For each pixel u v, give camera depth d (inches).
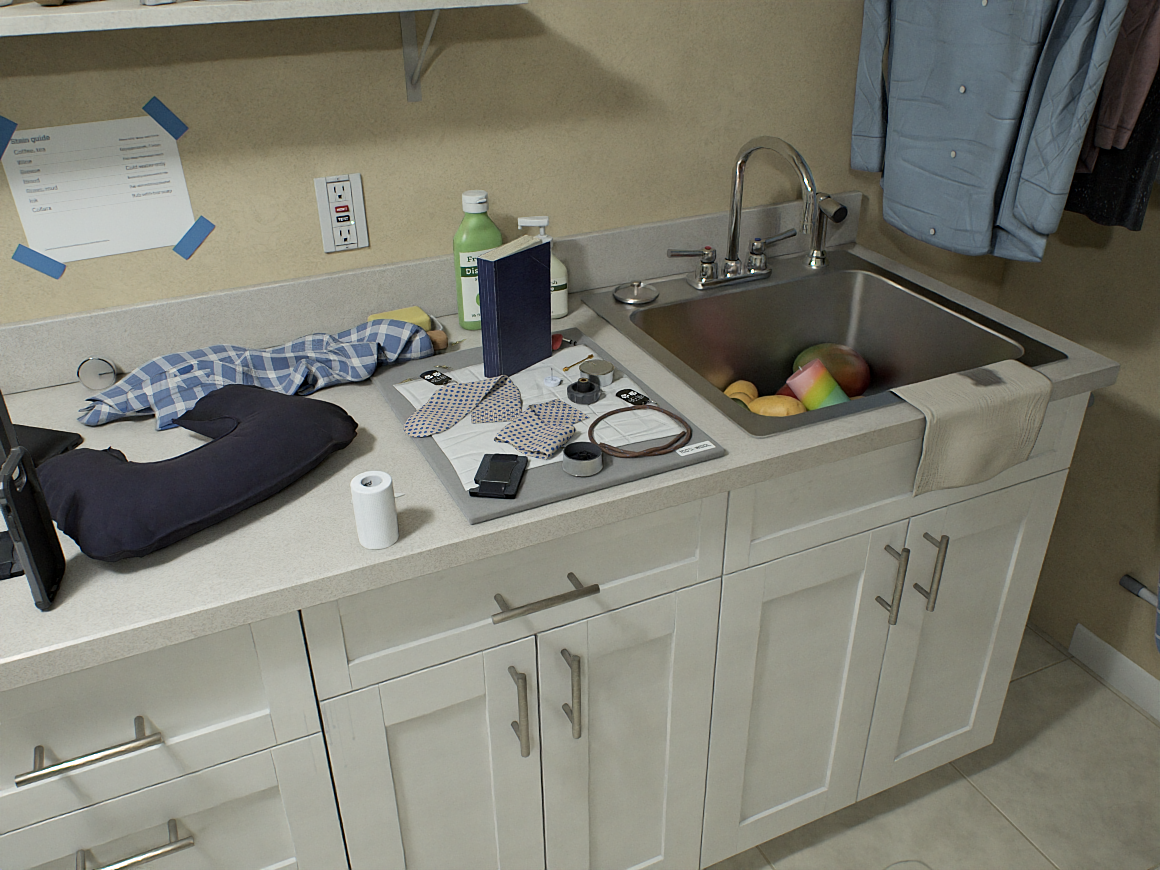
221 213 56.38
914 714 68.01
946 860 69.92
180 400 52.43
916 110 62.62
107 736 41.42
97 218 53.71
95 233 54.01
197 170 54.81
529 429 49.60
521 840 55.63
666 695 55.75
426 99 58.36
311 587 40.80
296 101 55.36
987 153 58.01
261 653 42.43
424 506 45.14
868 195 75.81
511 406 52.02
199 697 42.48
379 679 45.89
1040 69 53.65
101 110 51.53
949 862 69.78
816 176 72.91
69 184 52.40
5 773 40.16
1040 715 81.78
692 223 69.29
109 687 40.05
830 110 70.79
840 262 72.14
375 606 44.26
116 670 39.83
